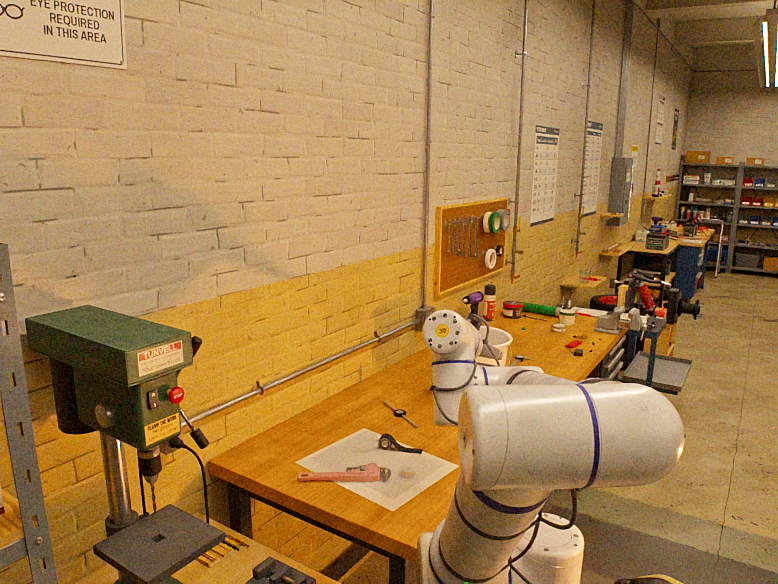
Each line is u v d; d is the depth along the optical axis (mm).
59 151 1306
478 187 3190
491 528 855
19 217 1252
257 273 1887
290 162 1946
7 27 1171
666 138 8304
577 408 722
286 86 1882
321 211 2113
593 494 3249
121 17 1378
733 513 3052
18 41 1193
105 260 1439
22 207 1254
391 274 2563
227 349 1820
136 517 1333
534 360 2734
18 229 1253
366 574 2606
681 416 4242
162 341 1122
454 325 1289
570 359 2752
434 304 2937
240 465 1778
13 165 1226
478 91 3042
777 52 5952
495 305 3614
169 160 1556
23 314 1286
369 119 2281
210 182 1681
